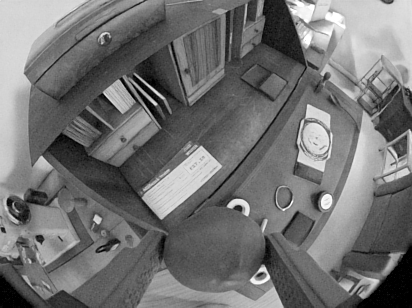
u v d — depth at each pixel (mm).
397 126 626
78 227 299
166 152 419
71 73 172
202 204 333
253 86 494
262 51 594
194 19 237
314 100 444
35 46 138
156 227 281
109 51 205
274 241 56
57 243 235
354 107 403
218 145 413
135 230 314
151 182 374
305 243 231
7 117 212
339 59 1339
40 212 217
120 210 235
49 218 233
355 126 366
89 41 167
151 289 266
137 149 401
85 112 301
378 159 778
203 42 344
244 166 374
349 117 388
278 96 471
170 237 62
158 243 61
